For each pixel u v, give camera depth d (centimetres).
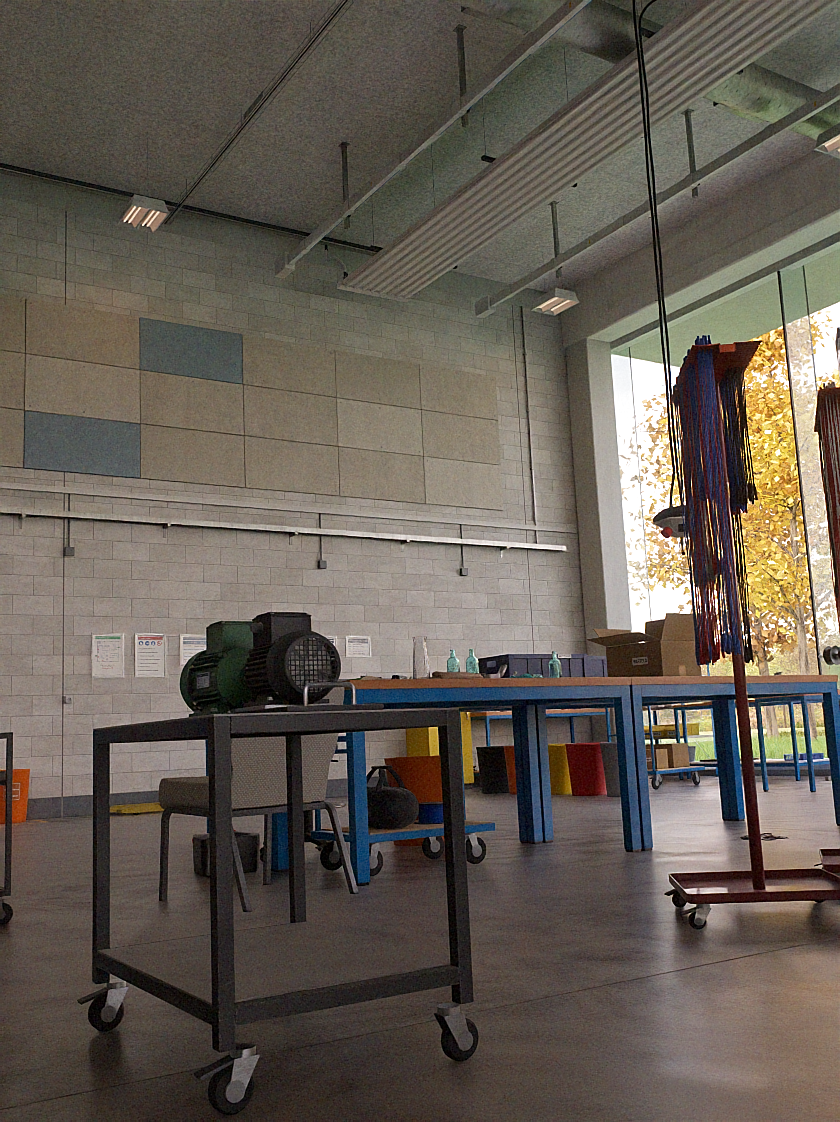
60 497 1139.2
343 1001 190.4
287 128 1108.2
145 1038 228.2
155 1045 222.3
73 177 1183.2
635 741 549.2
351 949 223.7
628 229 1365.5
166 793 444.5
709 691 581.4
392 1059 204.8
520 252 1416.4
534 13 861.7
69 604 1126.4
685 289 1356.1
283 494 1276.6
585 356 1504.4
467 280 1474.3
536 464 1486.6
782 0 823.7
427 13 943.0
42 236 1174.0
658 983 256.5
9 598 1096.1
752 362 2911.0
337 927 356.0
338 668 213.7
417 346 1413.0
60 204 1190.0
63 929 378.0
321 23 949.7
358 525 1323.4
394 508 1354.6
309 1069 200.9
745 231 1283.7
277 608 1249.2
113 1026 235.7
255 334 1291.1
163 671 1166.7
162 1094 190.2
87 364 1173.8
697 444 352.9
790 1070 187.6
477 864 516.1
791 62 1036.7
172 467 1205.9
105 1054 217.4
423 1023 229.9
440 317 1440.4
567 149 1023.7
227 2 917.6
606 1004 238.9
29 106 1050.9
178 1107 182.9
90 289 1192.8
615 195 1277.6
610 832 650.0
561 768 1083.6
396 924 356.5
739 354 351.4
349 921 366.9
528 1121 168.6
